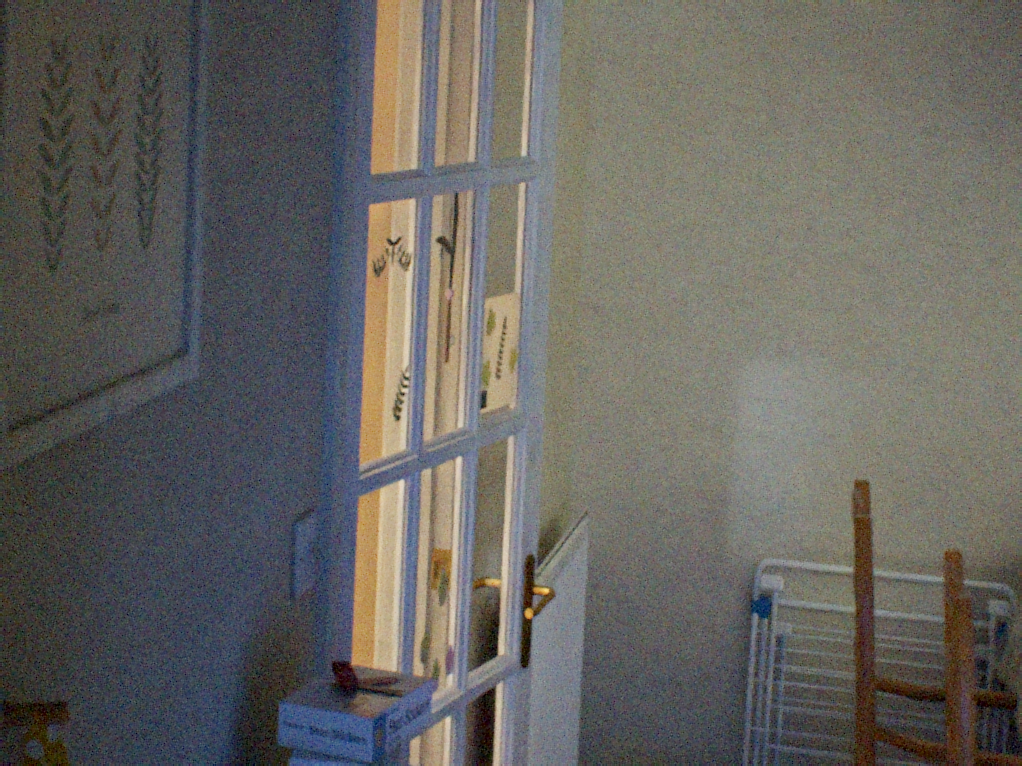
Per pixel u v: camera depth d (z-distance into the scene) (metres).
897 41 5.423
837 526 5.553
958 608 4.212
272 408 3.116
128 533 2.593
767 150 5.500
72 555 2.429
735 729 5.642
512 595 4.197
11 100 2.137
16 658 2.298
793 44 5.466
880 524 5.534
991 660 5.445
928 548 5.519
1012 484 5.470
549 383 5.268
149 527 2.661
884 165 5.455
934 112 5.423
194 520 2.820
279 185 3.082
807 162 5.486
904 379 5.492
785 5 5.461
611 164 5.570
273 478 3.142
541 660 4.863
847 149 5.467
